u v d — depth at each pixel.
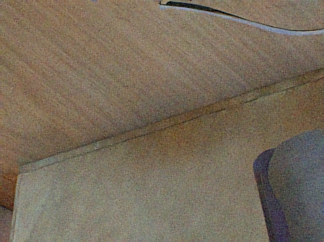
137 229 0.358
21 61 0.341
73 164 0.396
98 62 0.338
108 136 0.388
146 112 0.368
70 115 0.375
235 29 0.313
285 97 0.335
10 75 0.350
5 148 0.405
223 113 0.351
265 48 0.322
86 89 0.355
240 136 0.342
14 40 0.329
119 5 0.306
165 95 0.355
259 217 0.323
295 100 0.332
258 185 0.101
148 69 0.340
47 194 0.400
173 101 0.359
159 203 0.356
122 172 0.375
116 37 0.323
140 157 0.372
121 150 0.380
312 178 0.092
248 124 0.342
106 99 0.361
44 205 0.399
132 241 0.358
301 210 0.090
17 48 0.334
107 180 0.379
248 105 0.345
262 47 0.321
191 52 0.328
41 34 0.324
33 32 0.324
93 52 0.332
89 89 0.355
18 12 0.314
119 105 0.364
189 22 0.312
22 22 0.319
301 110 0.328
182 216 0.346
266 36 0.315
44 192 0.402
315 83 0.329
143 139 0.374
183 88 0.350
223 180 0.340
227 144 0.345
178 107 0.362
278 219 0.092
